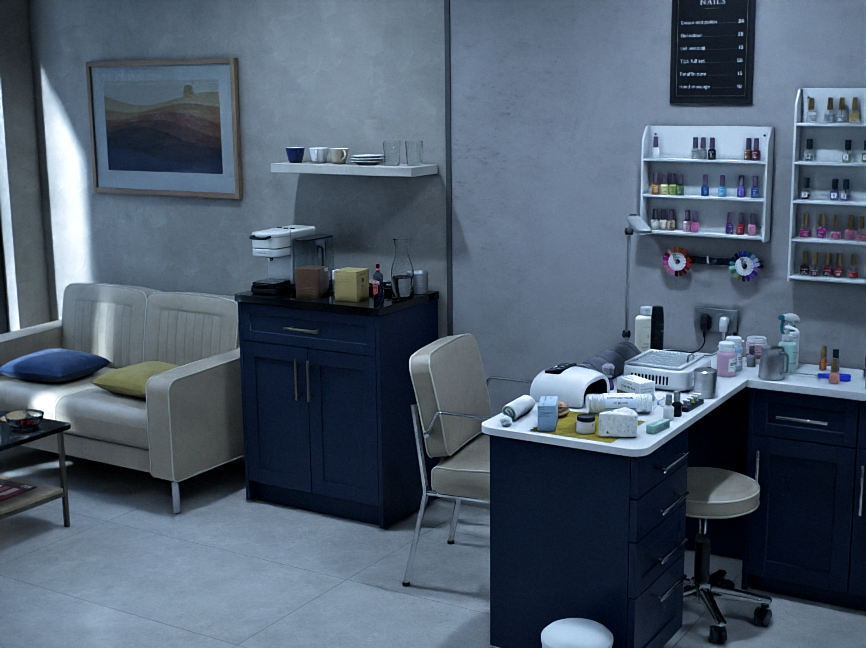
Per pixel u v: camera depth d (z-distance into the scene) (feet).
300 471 16.400
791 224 13.659
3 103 19.405
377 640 12.743
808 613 13.259
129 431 16.477
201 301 18.049
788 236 13.930
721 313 14.420
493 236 15.926
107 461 16.937
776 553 13.551
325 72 16.852
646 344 14.206
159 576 14.468
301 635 12.877
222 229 18.310
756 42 13.737
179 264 18.886
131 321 18.735
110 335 18.966
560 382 12.314
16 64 19.550
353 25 16.482
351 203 17.005
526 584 11.751
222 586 14.161
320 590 14.022
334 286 16.261
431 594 13.880
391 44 16.224
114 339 18.931
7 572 14.626
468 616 13.294
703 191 14.171
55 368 17.779
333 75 16.791
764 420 13.336
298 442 16.332
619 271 15.089
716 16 13.877
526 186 15.551
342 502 16.328
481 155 15.811
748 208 14.074
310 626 13.090
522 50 15.252
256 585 14.181
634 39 14.473
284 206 17.626
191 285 18.832
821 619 13.106
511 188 15.667
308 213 17.423
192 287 18.828
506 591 11.885
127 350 18.795
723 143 14.094
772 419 13.310
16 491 15.818
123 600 13.798
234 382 17.094
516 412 11.768
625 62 14.581
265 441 16.663
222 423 16.948
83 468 18.607
